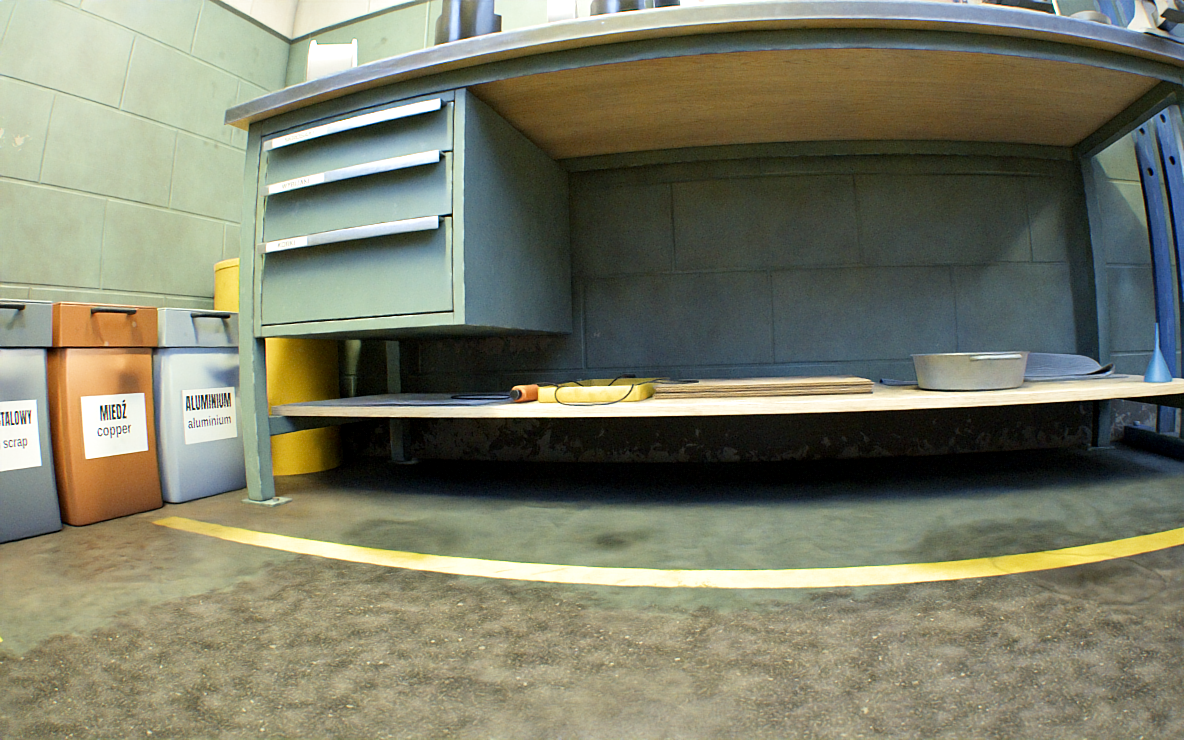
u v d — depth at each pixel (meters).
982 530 0.893
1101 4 1.212
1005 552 0.773
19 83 0.985
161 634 0.563
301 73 2.076
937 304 1.605
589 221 1.826
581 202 1.831
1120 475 1.078
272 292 1.250
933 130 1.468
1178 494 0.843
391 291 1.180
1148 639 0.418
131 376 1.098
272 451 1.620
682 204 1.765
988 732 0.372
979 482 1.226
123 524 0.992
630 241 1.800
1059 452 1.434
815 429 1.687
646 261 1.790
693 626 0.668
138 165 1.470
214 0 1.662
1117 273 1.459
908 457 1.610
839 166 1.662
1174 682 0.326
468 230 1.163
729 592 0.765
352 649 0.600
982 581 0.685
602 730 0.461
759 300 1.720
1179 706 0.289
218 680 0.488
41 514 0.834
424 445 1.954
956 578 0.712
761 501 1.251
